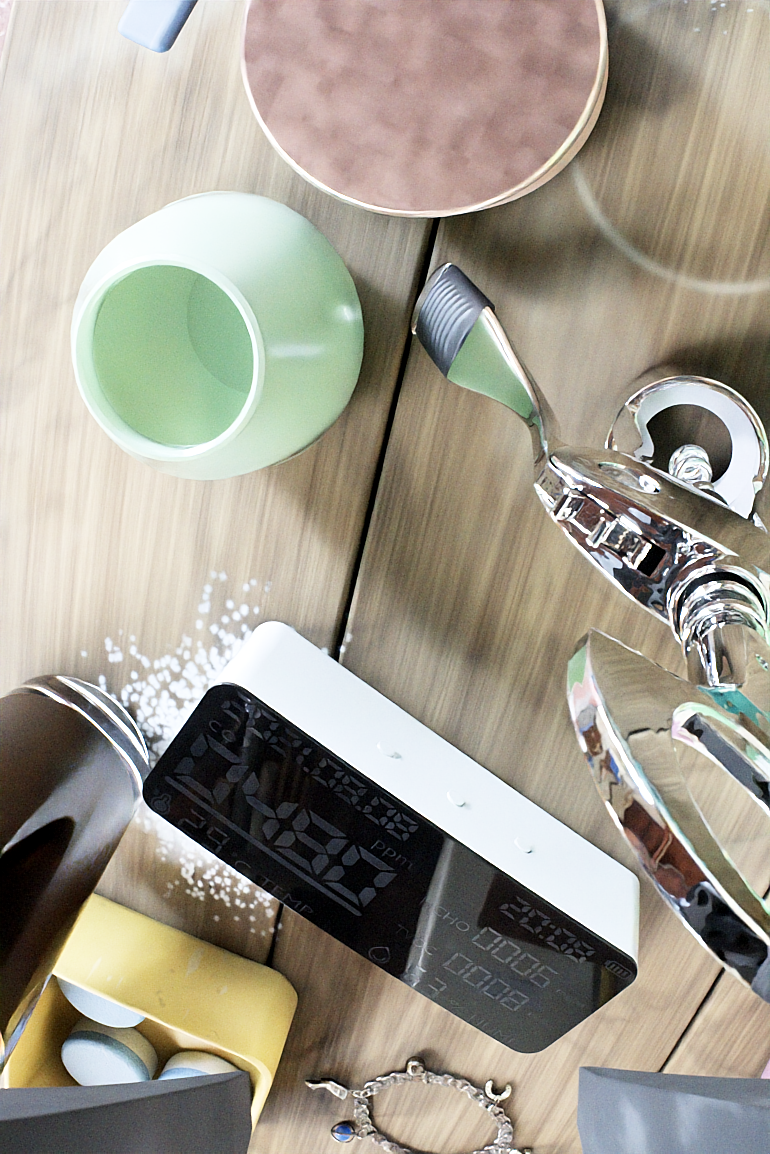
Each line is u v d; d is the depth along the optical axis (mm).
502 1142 383
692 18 223
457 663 305
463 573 294
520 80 186
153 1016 327
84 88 263
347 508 295
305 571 305
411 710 315
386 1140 398
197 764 285
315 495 295
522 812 307
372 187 200
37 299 291
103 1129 88
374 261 266
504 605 295
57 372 298
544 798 317
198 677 328
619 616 289
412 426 281
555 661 298
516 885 277
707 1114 87
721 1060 345
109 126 266
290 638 306
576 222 251
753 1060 342
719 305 250
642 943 331
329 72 193
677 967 332
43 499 316
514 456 278
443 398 276
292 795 282
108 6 252
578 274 256
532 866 288
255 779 282
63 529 319
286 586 308
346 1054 383
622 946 282
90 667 337
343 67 192
